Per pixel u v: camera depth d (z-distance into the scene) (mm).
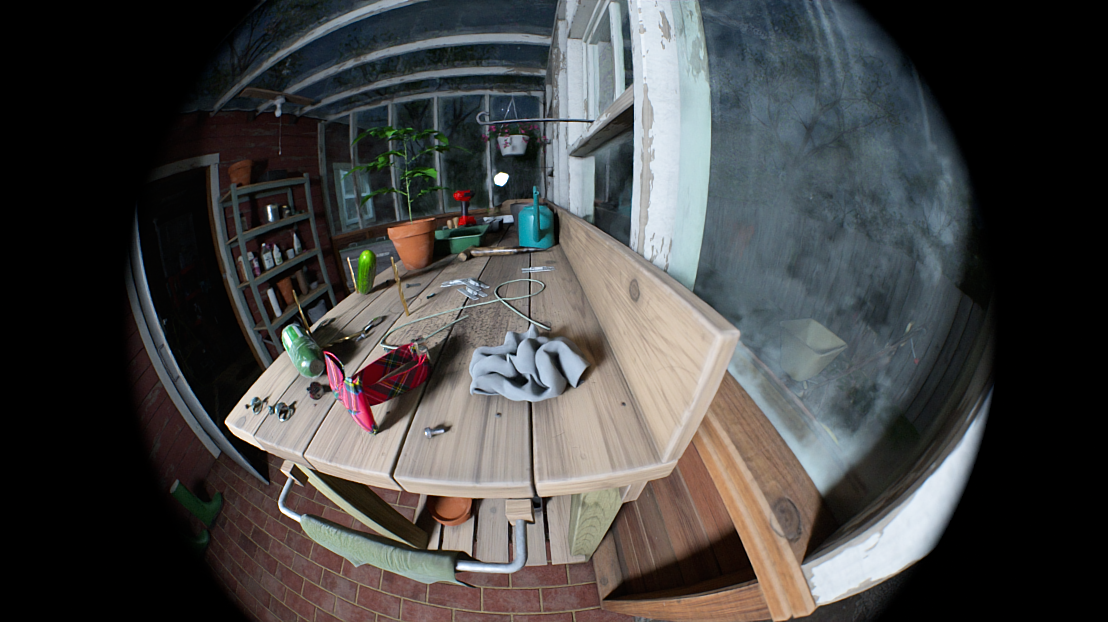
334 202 2182
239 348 1556
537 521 646
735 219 2986
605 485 185
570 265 658
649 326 206
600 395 256
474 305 446
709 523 243
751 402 168
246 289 1048
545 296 481
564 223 723
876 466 542
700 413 149
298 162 1403
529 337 288
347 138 2093
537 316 411
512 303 457
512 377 257
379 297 507
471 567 161
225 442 393
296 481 190
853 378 1238
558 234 920
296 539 436
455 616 421
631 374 254
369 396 203
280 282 1350
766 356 1674
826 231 1551
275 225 1133
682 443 166
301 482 196
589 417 231
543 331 370
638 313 228
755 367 209
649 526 435
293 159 1316
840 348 811
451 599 480
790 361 1014
